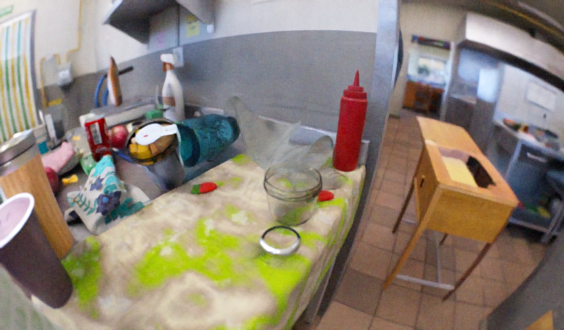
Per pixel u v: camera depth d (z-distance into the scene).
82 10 1.242
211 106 0.737
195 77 0.734
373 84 0.426
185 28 0.676
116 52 1.175
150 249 0.226
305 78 0.510
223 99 0.691
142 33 0.807
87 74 1.630
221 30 0.591
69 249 0.176
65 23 1.126
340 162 0.433
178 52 0.736
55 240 0.153
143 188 0.349
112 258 0.196
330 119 0.515
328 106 0.505
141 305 0.153
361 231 1.453
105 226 0.239
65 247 0.169
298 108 0.552
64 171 0.340
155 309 0.154
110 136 0.465
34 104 1.098
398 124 4.242
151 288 0.176
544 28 1.345
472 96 3.390
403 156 2.700
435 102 5.630
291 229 0.277
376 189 1.961
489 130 1.561
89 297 0.134
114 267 0.185
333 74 0.469
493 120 1.480
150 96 1.001
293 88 0.538
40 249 0.096
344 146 0.416
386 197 1.840
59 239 0.160
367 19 0.378
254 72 0.584
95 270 0.170
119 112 0.713
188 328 0.145
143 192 0.338
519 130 1.058
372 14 0.368
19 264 0.061
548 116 1.024
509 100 1.323
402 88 4.354
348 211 0.369
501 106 1.403
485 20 2.104
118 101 0.754
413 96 5.647
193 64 0.716
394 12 0.340
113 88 0.710
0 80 0.568
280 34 0.498
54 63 1.199
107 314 0.127
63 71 1.258
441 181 0.671
